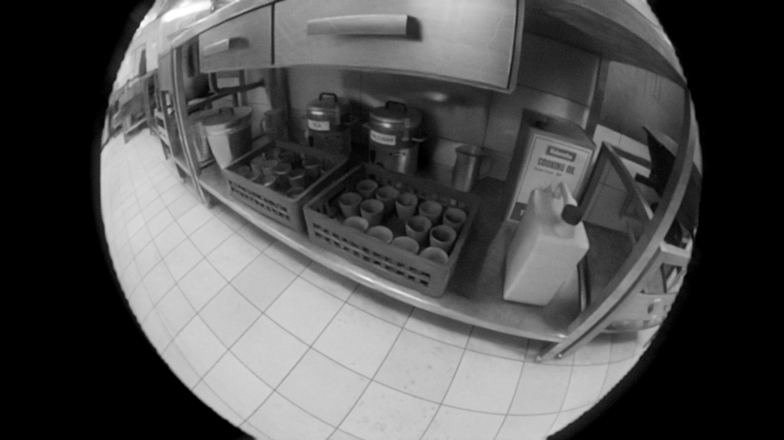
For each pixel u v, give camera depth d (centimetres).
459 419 39.8
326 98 110.1
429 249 60.5
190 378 29.3
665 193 23.2
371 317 69.9
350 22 29.1
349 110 107.4
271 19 37.4
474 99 98.0
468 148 96.7
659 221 23.6
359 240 57.7
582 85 74.9
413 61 31.7
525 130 70.0
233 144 88.2
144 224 81.0
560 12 25.7
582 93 76.3
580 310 54.1
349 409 42.2
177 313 51.2
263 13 37.1
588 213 95.2
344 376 51.5
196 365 37.0
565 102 81.4
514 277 51.8
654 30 12.0
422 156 120.6
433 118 109.5
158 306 48.2
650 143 44.6
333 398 44.7
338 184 74.9
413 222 71.0
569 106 81.3
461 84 97.3
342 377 51.1
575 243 41.1
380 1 29.1
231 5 37.7
